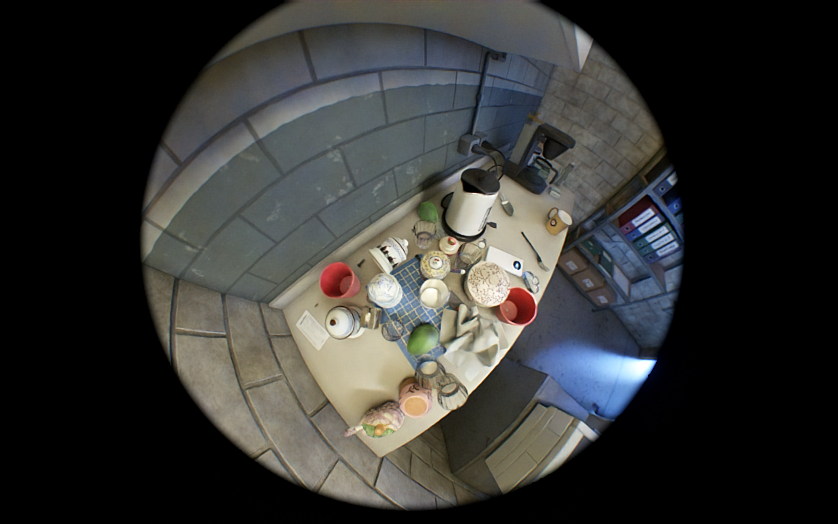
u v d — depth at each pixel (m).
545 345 0.935
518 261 0.455
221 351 0.127
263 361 0.205
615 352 0.658
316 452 0.110
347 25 0.090
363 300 0.430
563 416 0.185
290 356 0.294
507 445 0.224
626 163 0.436
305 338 0.362
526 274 0.445
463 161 0.629
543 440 0.158
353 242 0.475
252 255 0.245
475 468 0.197
